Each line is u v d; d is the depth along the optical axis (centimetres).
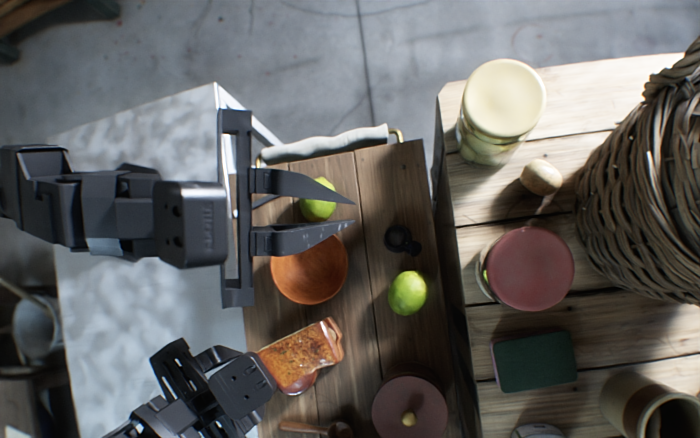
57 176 28.8
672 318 47.8
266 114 149.4
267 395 34.7
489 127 39.8
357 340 63.2
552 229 50.7
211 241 21.1
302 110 146.9
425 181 61.7
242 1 152.2
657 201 28.3
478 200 52.4
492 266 39.5
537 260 38.8
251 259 31.3
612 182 35.4
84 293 85.6
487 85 39.9
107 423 84.2
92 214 25.9
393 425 52.5
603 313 49.4
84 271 85.6
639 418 38.4
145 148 83.2
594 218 39.4
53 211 26.1
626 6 126.8
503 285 39.4
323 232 33.0
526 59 133.1
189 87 155.5
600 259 42.8
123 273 83.7
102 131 85.4
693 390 47.1
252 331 66.3
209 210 20.7
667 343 47.9
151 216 26.3
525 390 51.0
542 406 50.6
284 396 65.2
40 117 169.7
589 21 129.2
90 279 85.3
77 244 26.9
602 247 39.7
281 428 63.5
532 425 49.7
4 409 122.9
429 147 138.6
